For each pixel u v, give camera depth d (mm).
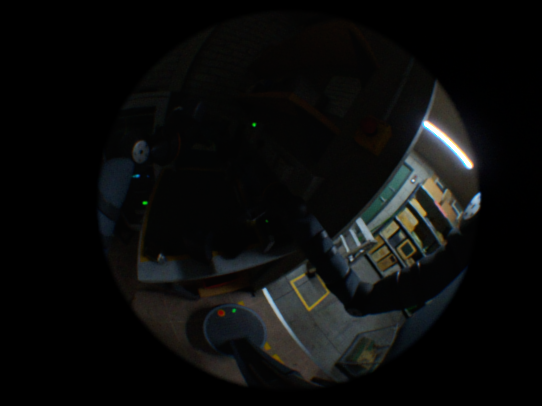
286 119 509
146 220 200
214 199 429
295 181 394
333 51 175
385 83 165
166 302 367
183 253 228
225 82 612
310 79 376
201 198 397
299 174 380
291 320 758
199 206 367
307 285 1143
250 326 484
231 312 513
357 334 686
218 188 485
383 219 2146
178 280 176
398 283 103
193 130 148
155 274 135
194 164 489
